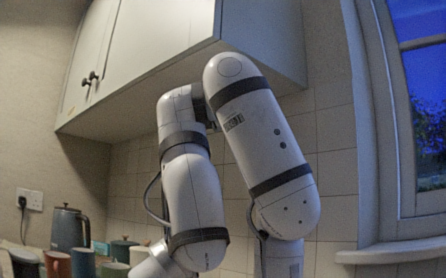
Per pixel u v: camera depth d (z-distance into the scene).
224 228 0.411
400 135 0.707
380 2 0.797
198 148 0.481
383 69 0.750
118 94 0.820
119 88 0.776
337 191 0.634
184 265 0.401
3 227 0.976
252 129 0.376
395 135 0.699
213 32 0.532
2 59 1.072
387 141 0.711
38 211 1.144
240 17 0.594
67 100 1.203
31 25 1.198
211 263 0.394
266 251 0.439
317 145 0.693
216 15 0.545
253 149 0.372
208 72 0.412
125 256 0.941
